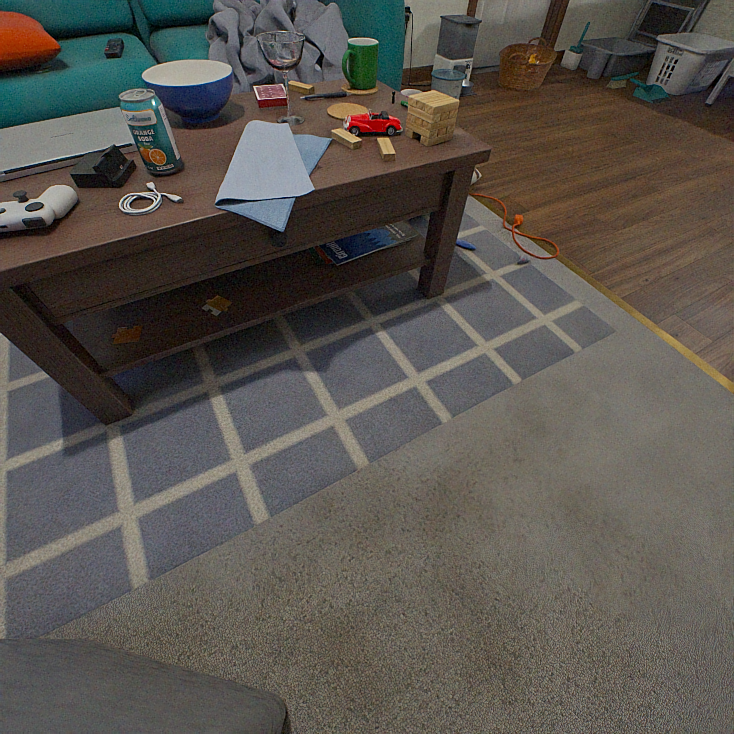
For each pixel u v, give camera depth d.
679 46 2.304
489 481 0.787
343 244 1.013
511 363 0.978
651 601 0.659
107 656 0.503
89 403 0.759
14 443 0.794
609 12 2.729
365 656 0.600
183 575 0.661
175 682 0.461
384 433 0.842
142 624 0.614
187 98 0.739
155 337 0.809
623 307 1.135
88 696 0.324
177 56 1.197
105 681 0.384
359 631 0.620
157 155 0.633
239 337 1.001
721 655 0.611
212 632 0.612
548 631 0.628
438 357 0.982
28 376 0.901
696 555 0.708
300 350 0.981
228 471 0.775
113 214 0.587
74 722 0.261
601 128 2.033
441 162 0.746
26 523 0.697
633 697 0.576
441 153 0.760
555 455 0.828
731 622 0.641
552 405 0.909
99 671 0.416
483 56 2.578
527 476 0.797
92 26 1.275
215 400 0.879
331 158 0.728
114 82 1.099
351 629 0.622
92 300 0.630
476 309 1.098
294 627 0.620
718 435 0.872
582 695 0.576
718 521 0.749
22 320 0.577
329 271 0.964
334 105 0.890
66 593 0.631
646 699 0.574
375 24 1.357
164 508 0.725
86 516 0.710
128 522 0.706
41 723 0.244
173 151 0.647
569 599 0.658
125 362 0.765
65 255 0.526
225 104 0.812
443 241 0.957
